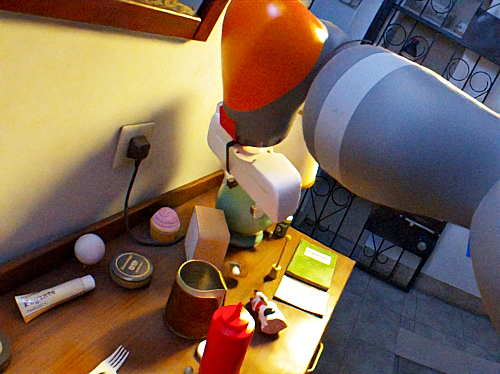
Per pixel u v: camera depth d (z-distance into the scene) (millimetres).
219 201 661
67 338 274
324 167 305
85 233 393
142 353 339
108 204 462
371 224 1860
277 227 808
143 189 556
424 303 1915
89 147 385
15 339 219
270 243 768
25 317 246
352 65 294
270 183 426
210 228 550
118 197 486
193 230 554
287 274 705
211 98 689
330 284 760
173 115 576
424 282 2024
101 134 403
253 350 473
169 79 524
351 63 296
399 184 277
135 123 475
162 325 401
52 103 296
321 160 298
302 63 379
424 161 276
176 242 568
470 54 1921
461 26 1955
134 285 414
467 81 1847
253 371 436
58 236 356
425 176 281
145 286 438
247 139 413
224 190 669
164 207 568
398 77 288
